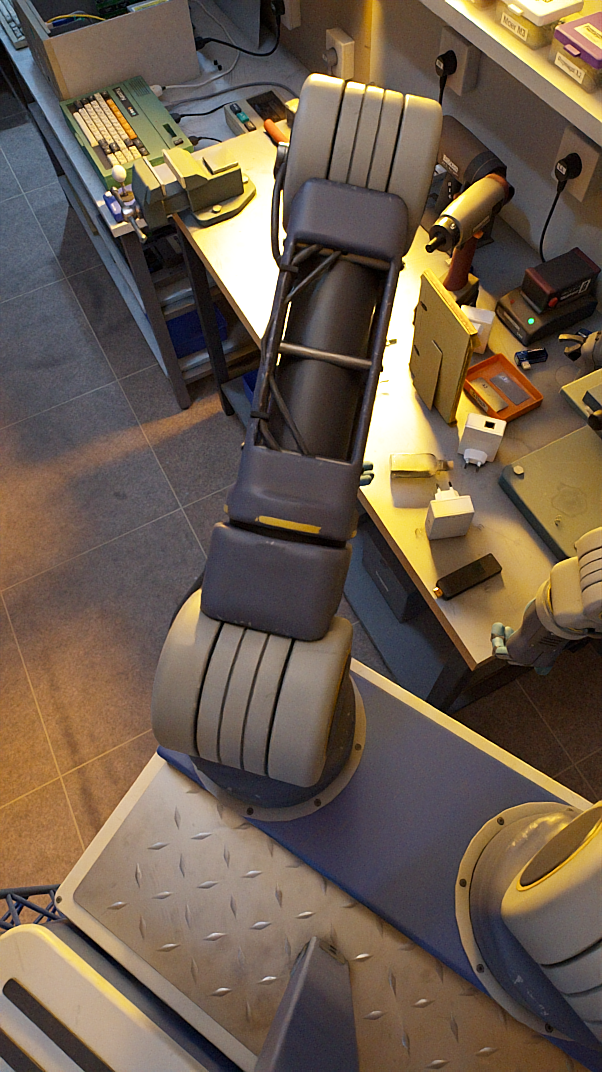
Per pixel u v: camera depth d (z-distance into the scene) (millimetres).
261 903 550
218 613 405
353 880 520
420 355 1082
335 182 407
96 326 2423
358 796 548
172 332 2181
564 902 336
